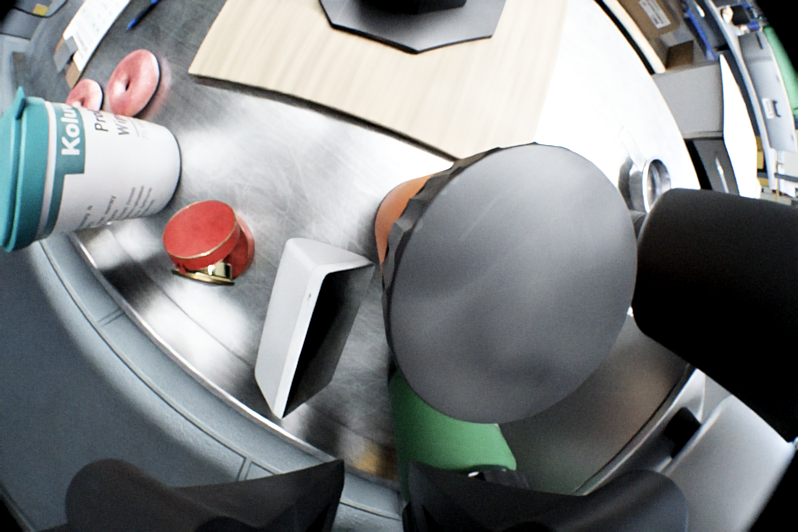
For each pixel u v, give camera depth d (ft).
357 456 0.922
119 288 0.670
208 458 0.557
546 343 0.245
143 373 0.595
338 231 0.848
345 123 0.771
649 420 0.466
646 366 0.586
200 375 0.733
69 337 0.419
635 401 0.550
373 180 0.818
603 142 0.815
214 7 0.608
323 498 0.165
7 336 0.191
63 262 0.522
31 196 0.202
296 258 0.654
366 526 0.681
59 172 0.269
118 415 0.424
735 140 0.877
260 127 0.754
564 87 0.760
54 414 0.240
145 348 0.666
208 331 0.905
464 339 0.236
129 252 0.810
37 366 0.262
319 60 0.678
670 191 0.411
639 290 0.456
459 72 0.708
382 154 0.801
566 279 0.229
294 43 0.656
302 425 0.884
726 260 0.220
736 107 0.783
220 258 0.644
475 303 0.228
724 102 0.795
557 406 0.807
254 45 0.644
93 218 0.446
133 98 0.599
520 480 0.414
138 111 0.660
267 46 0.650
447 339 0.235
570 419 0.723
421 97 0.725
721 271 0.230
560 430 0.725
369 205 0.835
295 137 0.771
